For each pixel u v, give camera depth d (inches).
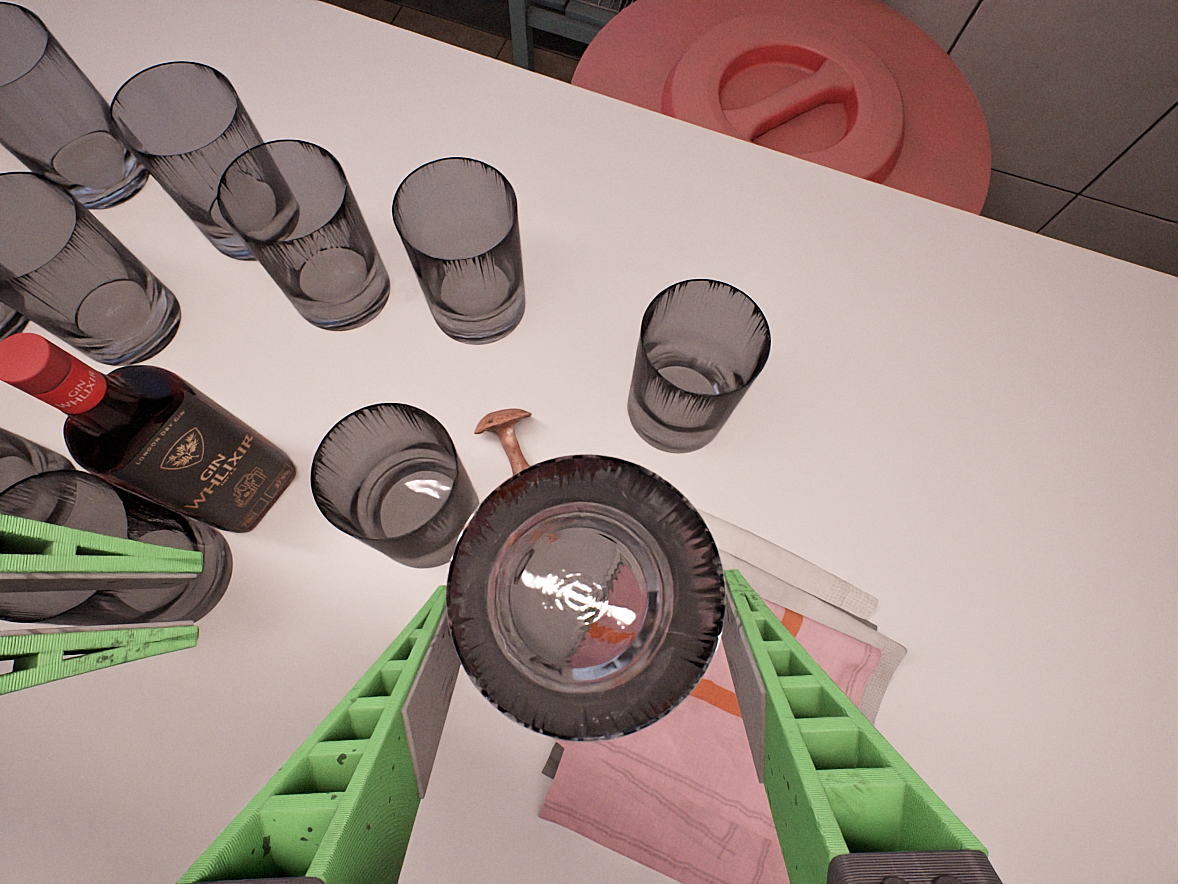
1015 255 18.91
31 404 16.25
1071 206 45.01
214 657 14.54
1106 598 15.79
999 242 19.04
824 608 14.63
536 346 17.35
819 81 32.42
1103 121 39.30
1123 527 16.39
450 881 13.35
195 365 16.77
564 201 18.89
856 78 32.63
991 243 19.02
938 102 34.19
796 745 4.32
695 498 16.17
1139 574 16.02
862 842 4.17
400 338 17.26
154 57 19.94
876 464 16.66
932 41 35.95
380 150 19.20
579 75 34.16
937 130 33.49
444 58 20.44
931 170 32.63
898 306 18.21
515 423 15.61
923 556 15.94
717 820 13.52
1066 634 15.48
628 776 13.75
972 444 16.95
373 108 19.69
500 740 14.23
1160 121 38.32
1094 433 17.19
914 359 17.69
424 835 13.59
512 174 19.12
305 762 4.53
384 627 14.89
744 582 6.38
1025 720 14.82
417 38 20.65
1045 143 41.65
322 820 4.13
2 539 4.45
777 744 4.64
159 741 13.96
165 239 17.93
